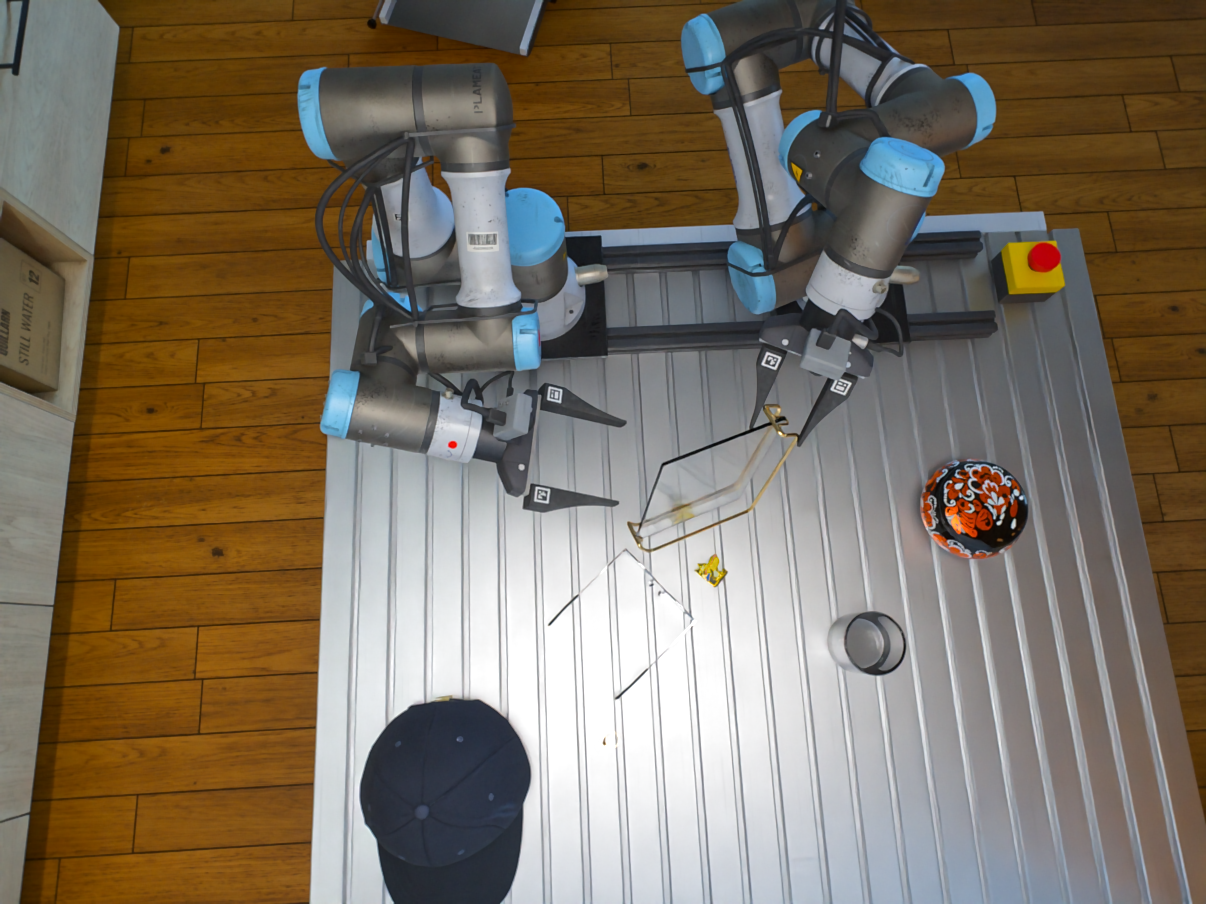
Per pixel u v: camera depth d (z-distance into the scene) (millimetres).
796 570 1040
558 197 2012
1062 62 2122
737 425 1087
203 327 1919
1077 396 1101
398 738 894
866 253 652
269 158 2033
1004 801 973
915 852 959
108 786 1668
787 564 1041
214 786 1670
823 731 991
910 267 1050
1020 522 982
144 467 1835
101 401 1873
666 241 1156
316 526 1805
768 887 948
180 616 1754
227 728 1698
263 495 1821
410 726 904
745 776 978
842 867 954
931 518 1005
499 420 710
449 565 1037
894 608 1029
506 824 908
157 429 1857
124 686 1717
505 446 763
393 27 2132
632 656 1011
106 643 1739
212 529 1801
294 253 1969
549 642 1015
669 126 2065
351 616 1022
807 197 873
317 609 1760
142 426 1859
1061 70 2116
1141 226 2005
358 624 1018
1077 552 1060
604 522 1053
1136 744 990
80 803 1660
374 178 738
